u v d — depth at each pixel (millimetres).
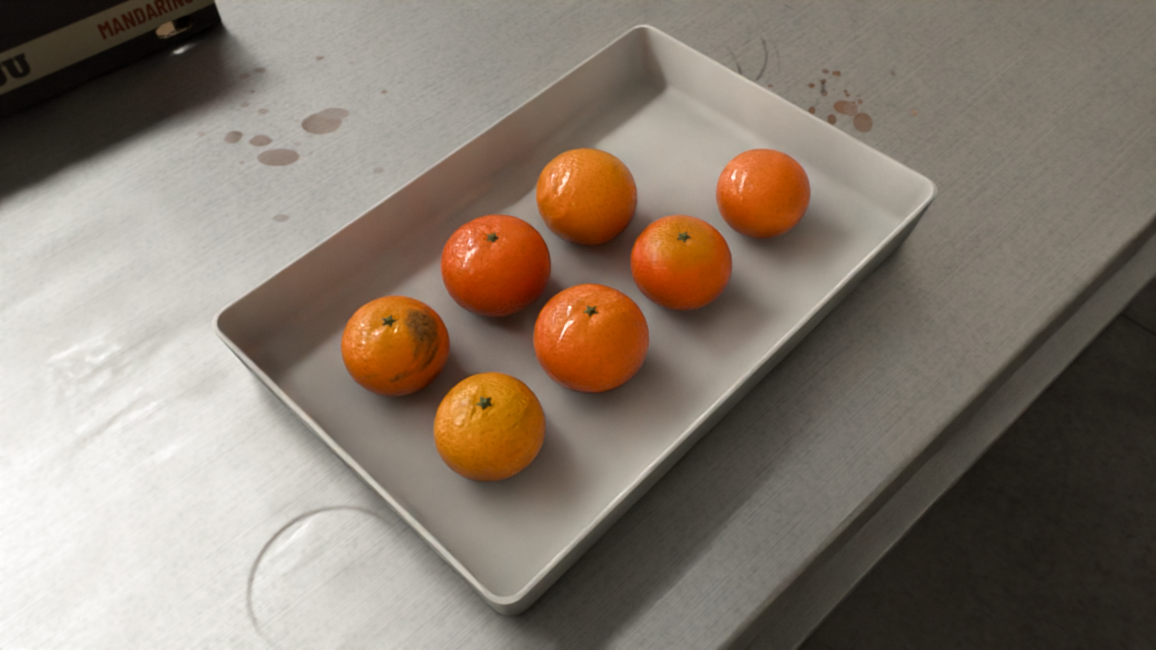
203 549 512
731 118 682
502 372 569
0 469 544
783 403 554
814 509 516
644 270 565
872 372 565
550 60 738
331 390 565
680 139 679
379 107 712
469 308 569
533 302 577
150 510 526
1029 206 637
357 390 564
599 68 686
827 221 631
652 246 563
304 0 790
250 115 710
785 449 537
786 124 651
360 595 495
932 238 623
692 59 681
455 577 499
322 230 642
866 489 522
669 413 549
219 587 500
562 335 524
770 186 587
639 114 695
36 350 591
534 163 669
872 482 524
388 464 535
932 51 731
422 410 555
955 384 559
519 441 497
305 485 532
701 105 694
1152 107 688
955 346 574
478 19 769
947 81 711
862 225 628
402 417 552
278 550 511
